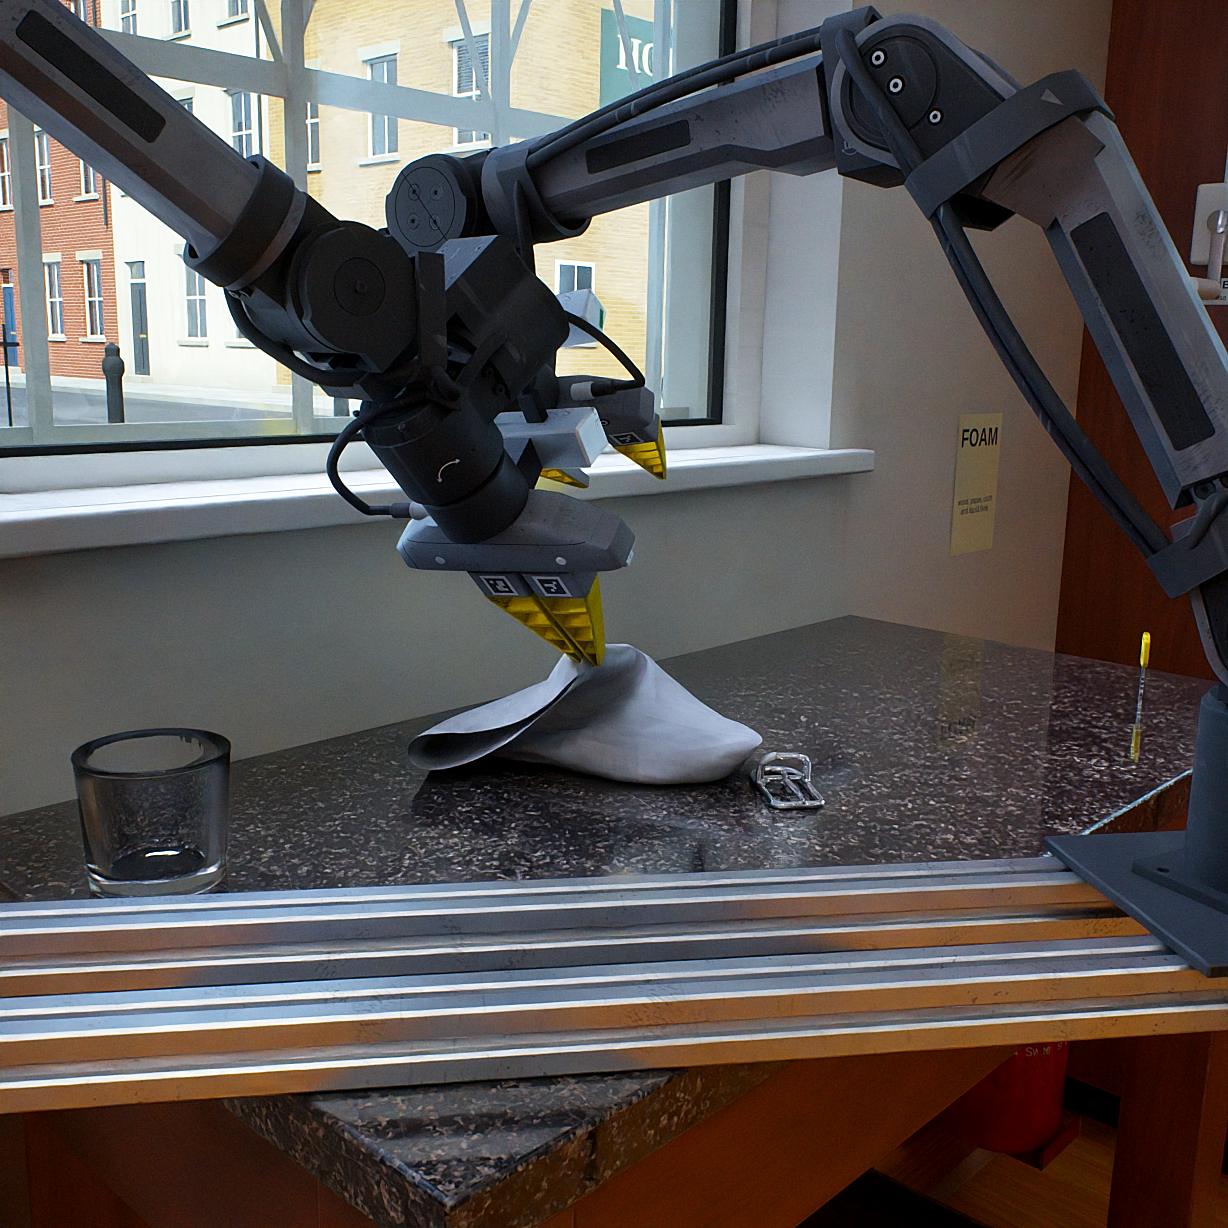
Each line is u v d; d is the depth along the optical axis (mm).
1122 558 1664
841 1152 655
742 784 823
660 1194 546
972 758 885
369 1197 449
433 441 635
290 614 867
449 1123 460
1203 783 575
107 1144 650
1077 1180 1730
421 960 563
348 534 891
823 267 1267
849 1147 660
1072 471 1694
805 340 1293
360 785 806
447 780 818
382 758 859
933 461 1441
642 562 1115
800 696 1034
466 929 563
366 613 912
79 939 537
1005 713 997
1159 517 1625
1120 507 543
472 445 649
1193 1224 1115
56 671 757
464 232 718
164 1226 616
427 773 831
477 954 566
